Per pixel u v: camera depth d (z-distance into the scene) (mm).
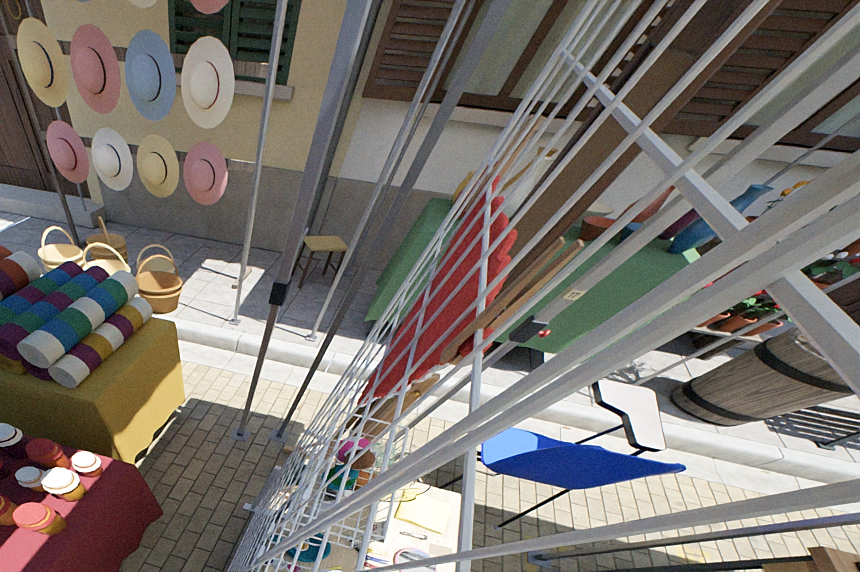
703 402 1995
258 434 1999
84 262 2283
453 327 206
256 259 2964
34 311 1021
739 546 1723
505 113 1947
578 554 1456
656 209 1632
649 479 1939
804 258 57
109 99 1909
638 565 1641
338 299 2656
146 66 1701
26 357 1001
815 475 1959
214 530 1645
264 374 2300
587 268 1633
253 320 2447
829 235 54
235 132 2397
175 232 3160
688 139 1864
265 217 2819
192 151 2032
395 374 311
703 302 67
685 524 55
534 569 1607
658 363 2373
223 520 1677
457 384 1262
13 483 911
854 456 1951
